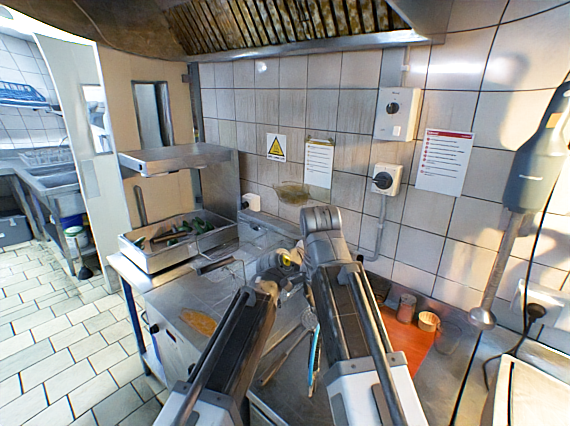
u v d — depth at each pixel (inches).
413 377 35.07
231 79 60.16
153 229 65.16
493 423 21.59
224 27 47.79
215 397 14.83
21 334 86.27
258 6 42.20
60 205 104.38
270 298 20.38
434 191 39.87
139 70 59.73
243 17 45.77
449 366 36.48
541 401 23.27
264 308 19.69
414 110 37.53
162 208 71.66
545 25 29.38
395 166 40.95
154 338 63.08
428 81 36.70
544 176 28.27
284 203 59.93
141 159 50.14
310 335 41.23
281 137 55.37
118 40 51.25
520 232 34.38
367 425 12.01
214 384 15.74
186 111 69.82
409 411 12.47
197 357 39.54
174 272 55.16
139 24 53.02
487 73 32.50
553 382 24.78
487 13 31.35
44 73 144.07
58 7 45.37
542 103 30.39
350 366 13.36
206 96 67.14
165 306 46.41
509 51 30.95
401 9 24.31
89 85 82.07
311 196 54.56
